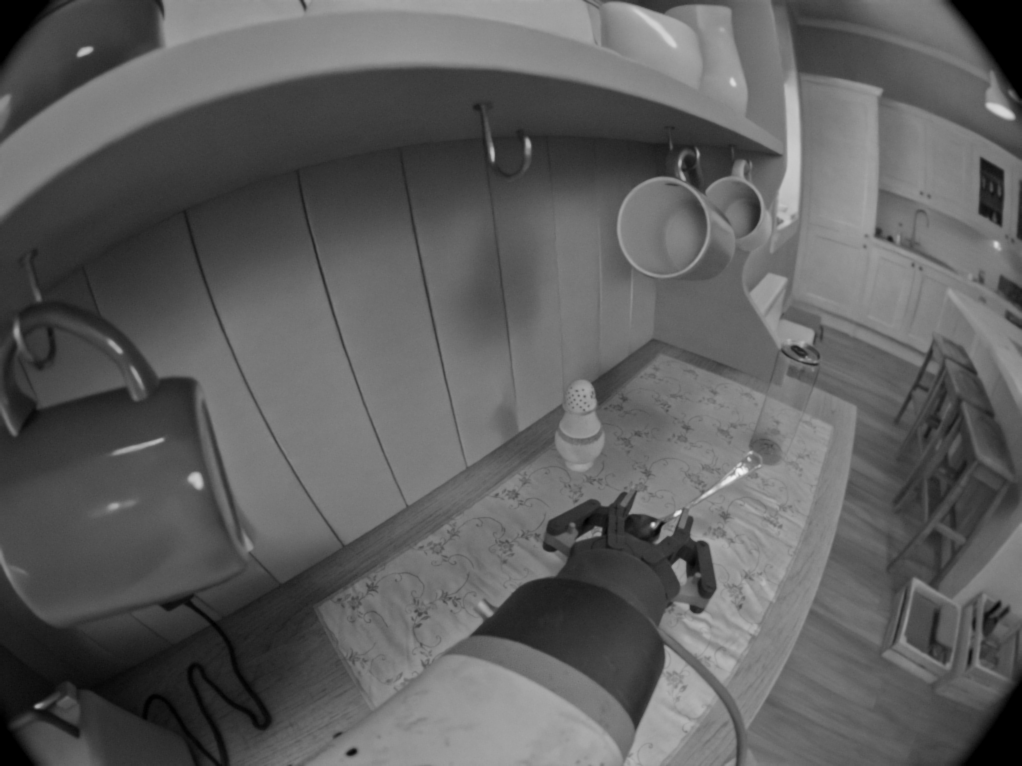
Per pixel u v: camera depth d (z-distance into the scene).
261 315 0.255
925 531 0.641
